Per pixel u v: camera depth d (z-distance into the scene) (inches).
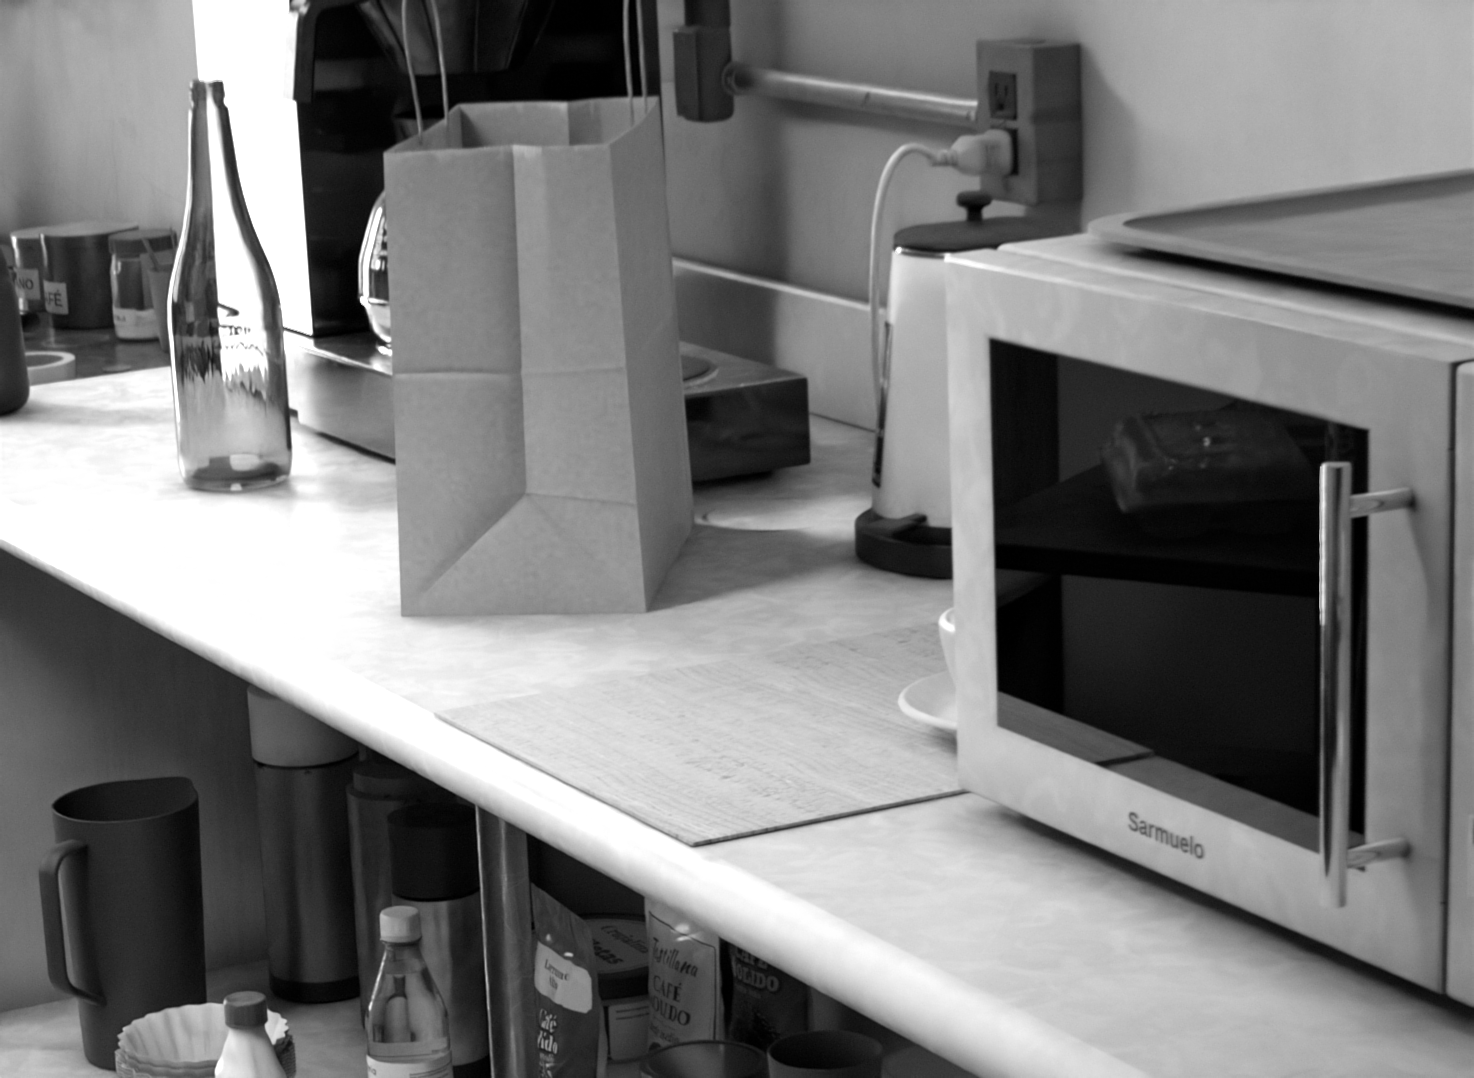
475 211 95.96
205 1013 128.33
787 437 111.79
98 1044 133.61
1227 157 99.67
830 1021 128.68
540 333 96.55
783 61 119.78
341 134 121.86
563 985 121.19
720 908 76.83
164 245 165.24
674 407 104.25
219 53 126.16
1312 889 68.81
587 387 96.53
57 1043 136.81
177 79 167.67
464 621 98.42
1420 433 63.60
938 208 113.14
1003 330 74.80
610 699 89.82
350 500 113.43
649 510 99.21
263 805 137.44
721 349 125.57
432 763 88.79
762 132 121.84
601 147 94.57
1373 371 64.44
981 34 109.24
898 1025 71.06
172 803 135.15
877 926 73.30
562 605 98.36
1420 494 63.90
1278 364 66.86
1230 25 98.44
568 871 145.63
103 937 131.82
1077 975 69.89
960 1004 69.37
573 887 145.48
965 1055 68.95
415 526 98.53
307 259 122.59
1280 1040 65.99
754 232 123.54
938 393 98.58
